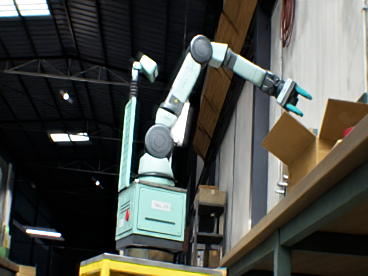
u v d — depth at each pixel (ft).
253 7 18.458
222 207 26.038
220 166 30.422
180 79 7.027
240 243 6.090
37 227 100.403
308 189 3.466
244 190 21.234
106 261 5.833
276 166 15.642
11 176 37.979
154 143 6.740
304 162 5.489
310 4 12.966
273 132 5.702
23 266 52.181
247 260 6.190
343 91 10.100
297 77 13.833
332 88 10.802
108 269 5.826
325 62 11.410
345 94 9.973
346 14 10.190
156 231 6.373
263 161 16.915
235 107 25.324
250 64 7.305
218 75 25.166
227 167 27.194
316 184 3.324
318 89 11.817
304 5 13.560
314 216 3.658
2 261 7.755
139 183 6.404
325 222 3.600
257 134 17.096
